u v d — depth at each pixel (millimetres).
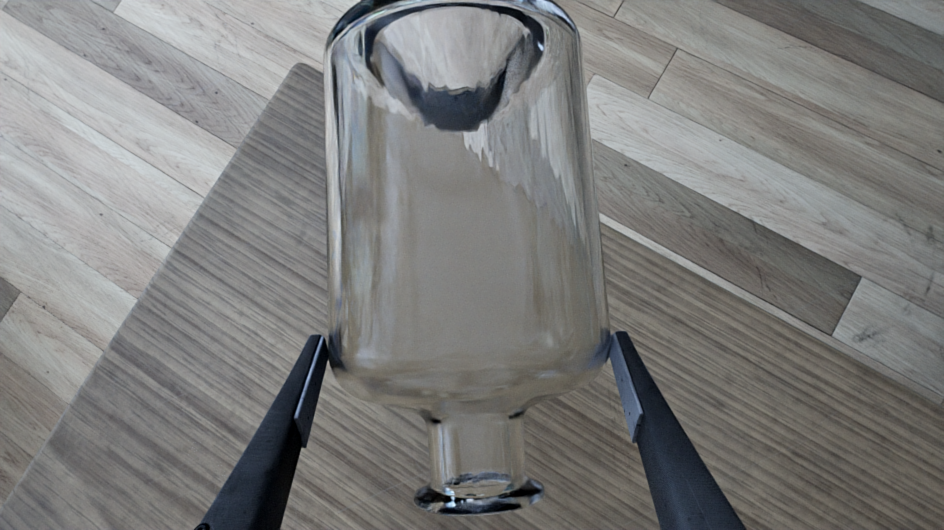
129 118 1571
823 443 279
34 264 1525
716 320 295
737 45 1412
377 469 301
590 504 286
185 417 318
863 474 275
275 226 331
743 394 287
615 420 292
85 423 323
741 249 1324
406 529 294
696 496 120
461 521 292
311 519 300
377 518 296
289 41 1556
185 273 333
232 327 324
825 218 1315
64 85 1614
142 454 317
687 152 1378
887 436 276
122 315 1470
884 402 279
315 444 307
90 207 1536
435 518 293
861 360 1253
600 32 1458
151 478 314
